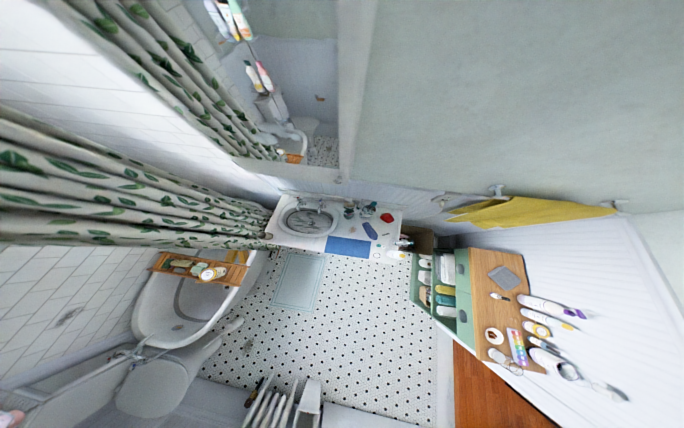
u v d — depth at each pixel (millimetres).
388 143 415
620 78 214
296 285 1511
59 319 761
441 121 324
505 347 697
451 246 1446
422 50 219
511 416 1124
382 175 591
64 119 566
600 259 614
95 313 878
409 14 189
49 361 765
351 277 1538
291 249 1666
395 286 1496
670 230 499
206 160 719
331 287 1503
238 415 1036
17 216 264
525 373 739
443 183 575
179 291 1209
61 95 438
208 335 1310
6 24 275
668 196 438
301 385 1214
